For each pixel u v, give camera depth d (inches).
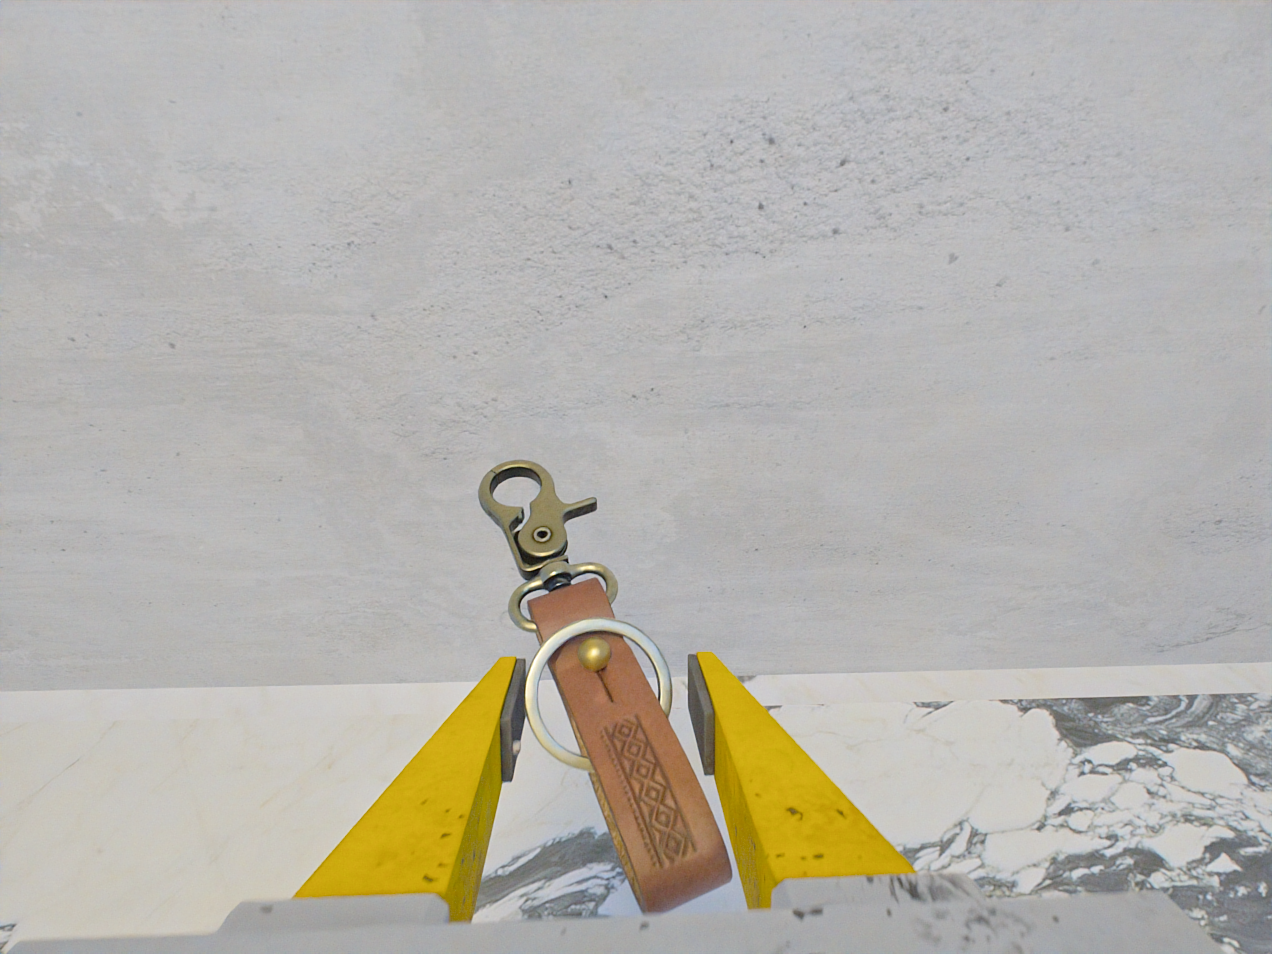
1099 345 14.22
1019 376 14.66
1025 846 18.63
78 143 11.23
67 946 3.05
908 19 10.45
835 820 4.66
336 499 16.37
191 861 18.28
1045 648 21.04
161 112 10.98
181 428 14.93
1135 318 13.84
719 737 6.03
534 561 8.34
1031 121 11.42
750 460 15.94
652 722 6.77
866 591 19.07
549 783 19.53
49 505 16.24
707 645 20.46
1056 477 16.54
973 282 13.24
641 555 17.89
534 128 11.29
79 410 14.56
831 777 19.68
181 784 19.43
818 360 14.27
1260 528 17.88
